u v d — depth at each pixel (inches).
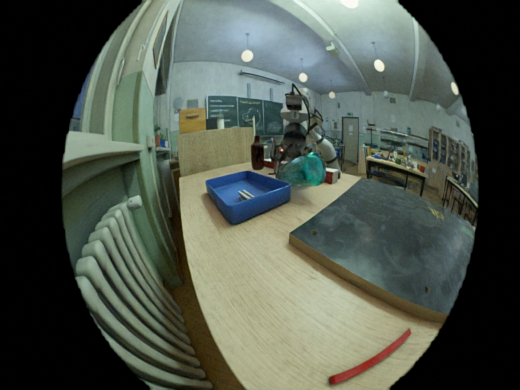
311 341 2.52
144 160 21.72
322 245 5.77
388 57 54.75
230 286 4.62
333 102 230.00
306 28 63.98
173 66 81.83
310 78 174.27
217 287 4.50
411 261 3.19
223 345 2.40
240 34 72.70
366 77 120.15
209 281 4.71
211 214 10.00
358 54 78.50
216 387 6.50
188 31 47.24
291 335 2.82
